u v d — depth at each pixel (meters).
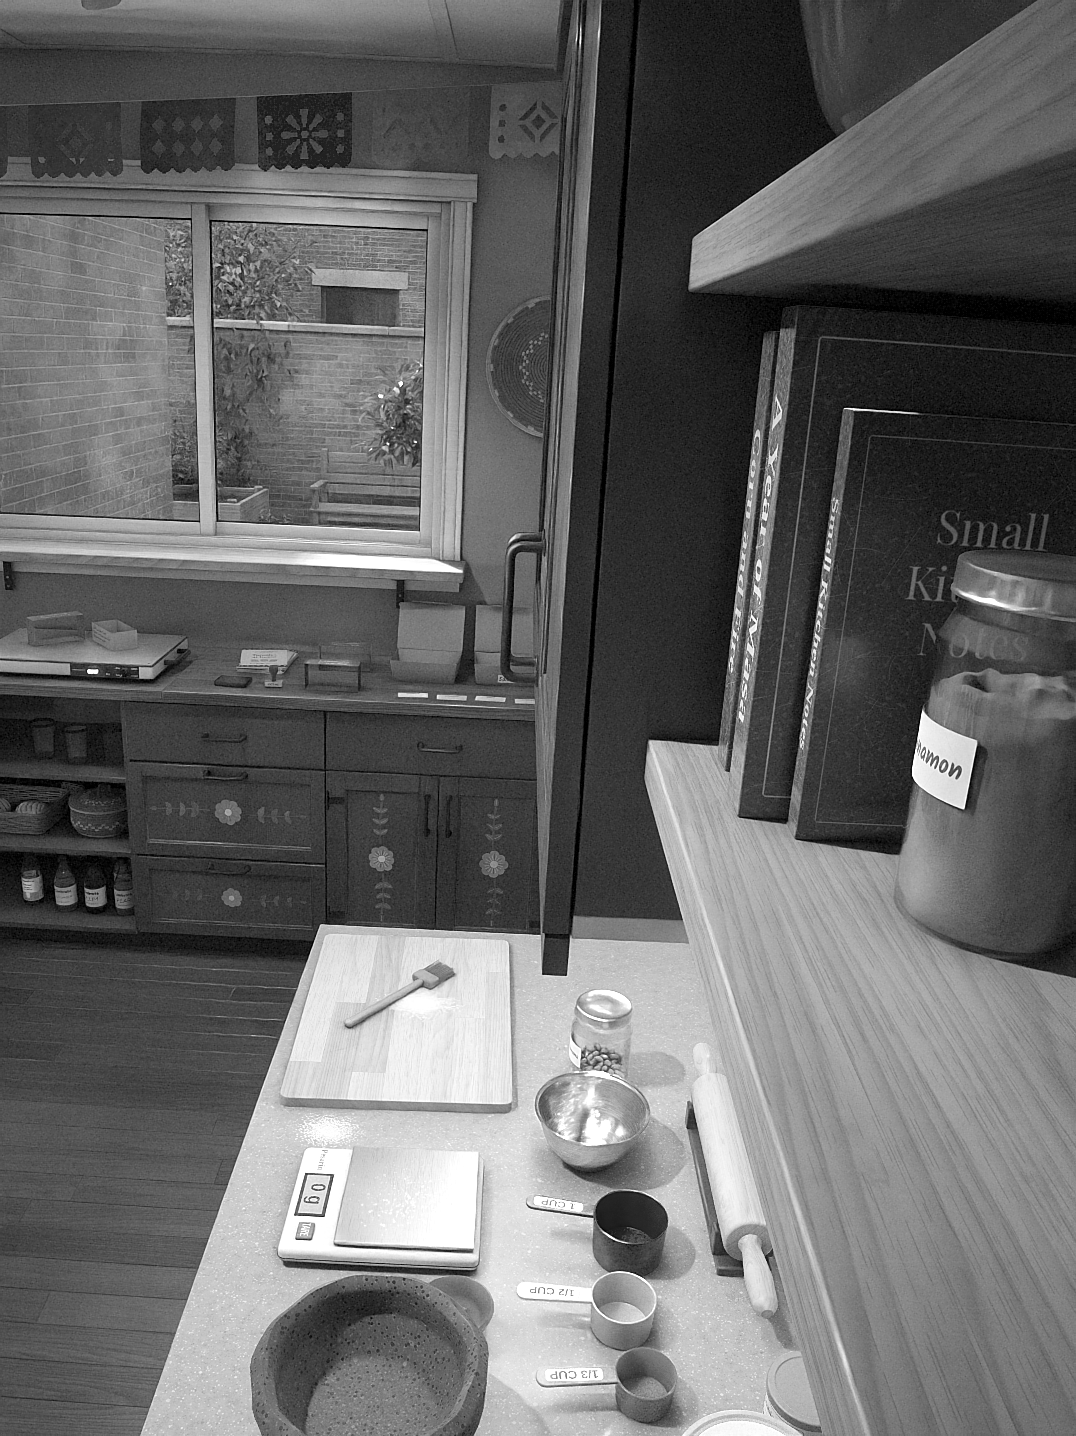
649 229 0.613
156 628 3.538
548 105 2.902
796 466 0.531
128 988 3.214
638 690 0.699
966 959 0.456
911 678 0.537
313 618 3.528
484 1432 0.979
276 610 3.520
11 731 3.506
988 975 0.444
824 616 0.529
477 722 3.132
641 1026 1.615
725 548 0.671
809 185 0.355
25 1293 2.149
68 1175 2.473
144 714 3.125
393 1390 0.958
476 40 2.796
